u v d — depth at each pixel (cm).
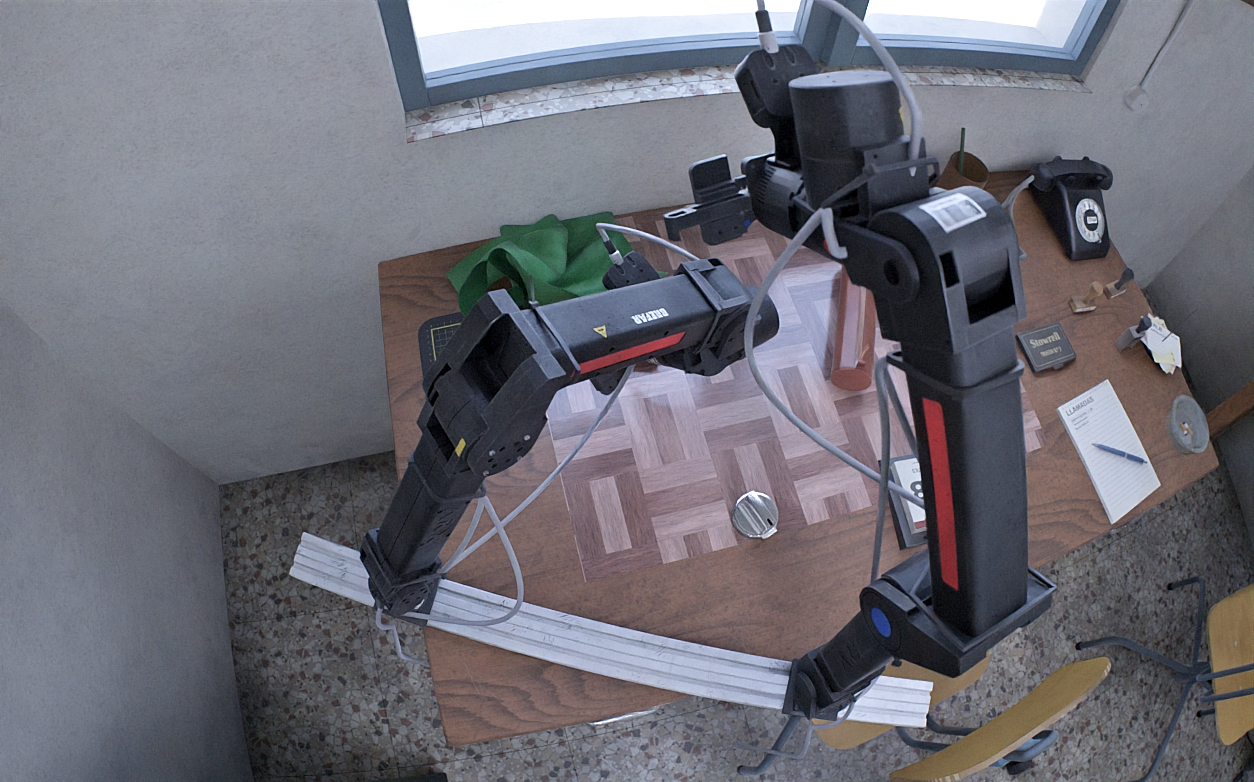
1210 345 172.8
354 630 149.9
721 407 94.5
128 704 94.2
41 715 68.4
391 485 166.3
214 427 137.7
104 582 99.7
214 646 136.9
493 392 52.1
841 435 92.9
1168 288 189.8
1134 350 101.0
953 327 29.5
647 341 56.1
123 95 62.5
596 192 105.1
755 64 38.6
